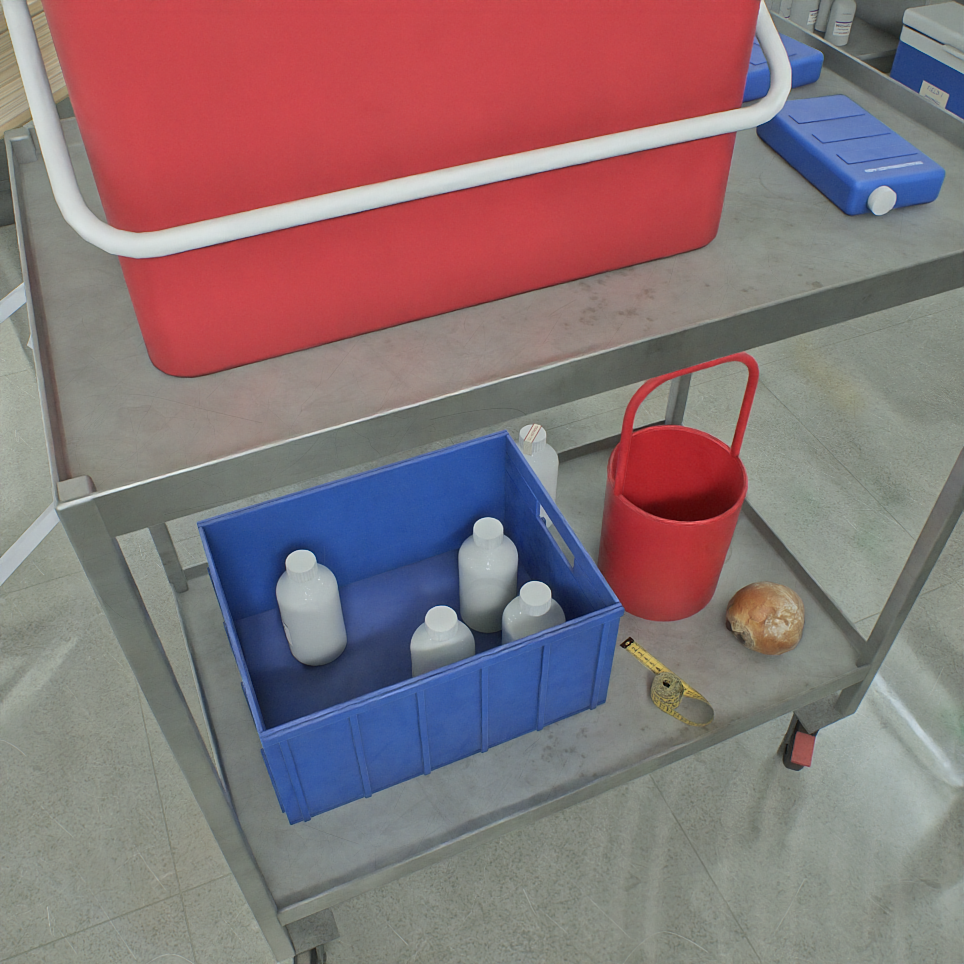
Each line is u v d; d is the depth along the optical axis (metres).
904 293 0.686
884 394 1.900
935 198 0.772
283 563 1.203
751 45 0.625
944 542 1.008
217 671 1.198
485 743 1.098
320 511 1.168
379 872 0.993
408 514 1.237
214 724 1.145
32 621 1.521
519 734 1.127
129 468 0.565
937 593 1.548
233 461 0.538
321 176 0.559
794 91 0.932
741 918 1.189
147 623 0.598
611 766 1.103
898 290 0.680
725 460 1.203
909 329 2.052
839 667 1.194
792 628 1.181
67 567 1.600
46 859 1.246
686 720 1.129
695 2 0.580
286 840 1.043
